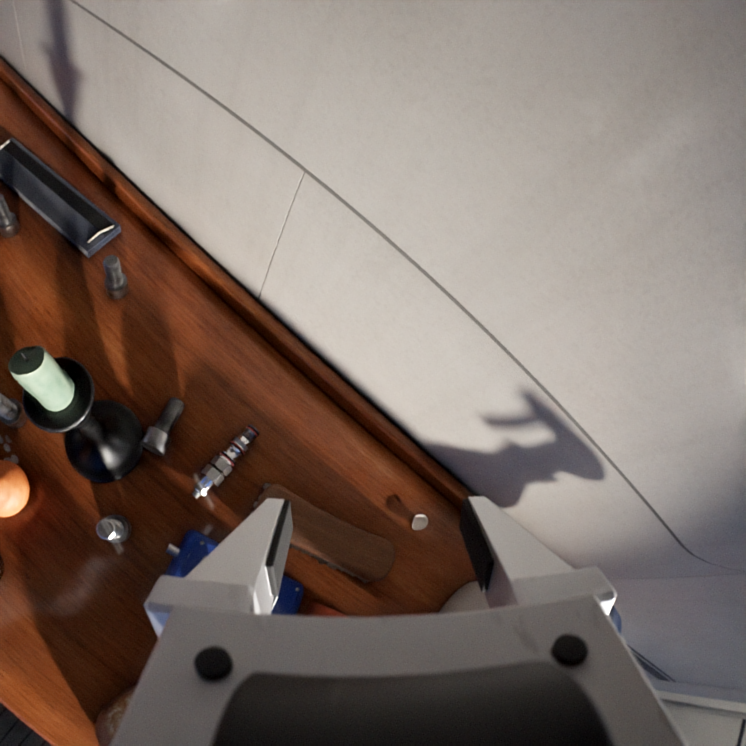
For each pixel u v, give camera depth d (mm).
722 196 155
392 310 379
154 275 485
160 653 51
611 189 192
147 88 336
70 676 281
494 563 99
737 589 344
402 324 385
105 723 251
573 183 203
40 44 368
